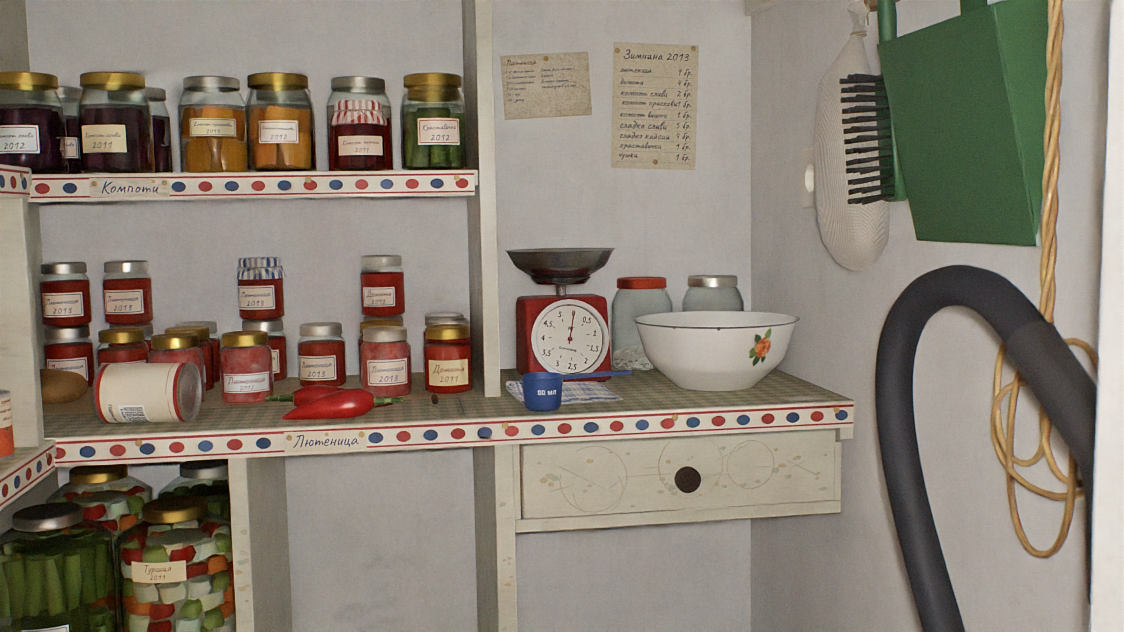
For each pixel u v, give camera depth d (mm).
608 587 1870
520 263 1601
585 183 1794
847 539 1484
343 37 1711
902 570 1321
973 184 1040
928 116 1090
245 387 1468
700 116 1814
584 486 1381
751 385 1522
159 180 1402
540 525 1388
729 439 1406
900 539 953
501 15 1746
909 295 920
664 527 1876
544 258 1569
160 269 1702
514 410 1399
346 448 1325
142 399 1320
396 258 1674
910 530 945
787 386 1551
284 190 1429
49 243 1672
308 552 1783
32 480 1182
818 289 1557
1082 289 955
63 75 1651
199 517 1390
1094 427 688
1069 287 973
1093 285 940
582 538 1854
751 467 1415
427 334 1522
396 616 1817
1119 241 507
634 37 1783
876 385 991
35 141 1397
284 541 1695
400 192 1453
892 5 1215
